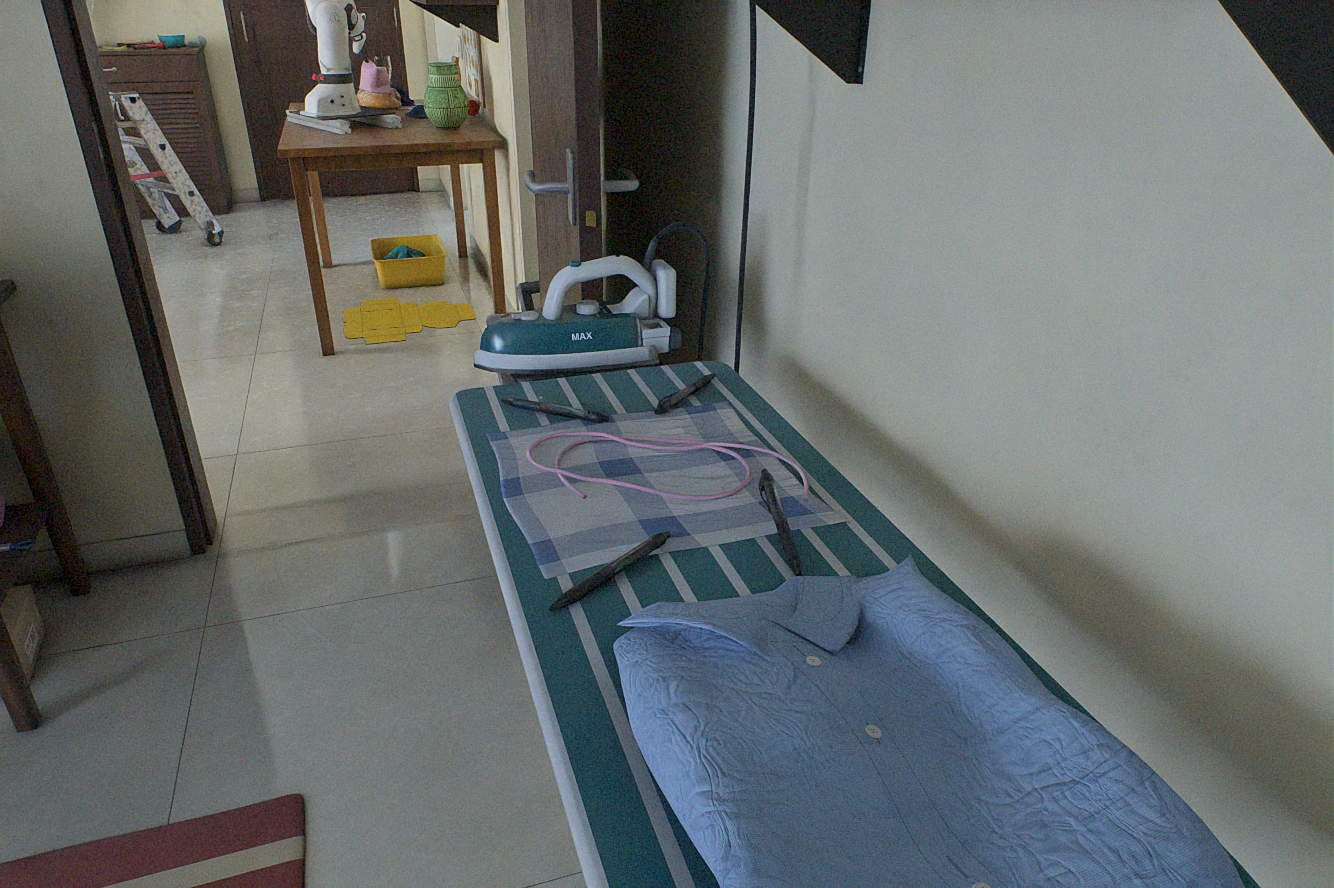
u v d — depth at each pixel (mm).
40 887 1390
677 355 1721
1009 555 852
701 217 1501
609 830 527
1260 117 560
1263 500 594
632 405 1053
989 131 798
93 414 1991
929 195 895
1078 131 701
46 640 1920
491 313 3814
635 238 1881
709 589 736
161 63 4898
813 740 513
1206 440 629
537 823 1514
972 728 556
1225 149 585
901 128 925
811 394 1202
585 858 512
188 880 1403
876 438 1057
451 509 2406
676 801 495
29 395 1933
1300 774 595
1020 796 502
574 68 1150
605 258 1170
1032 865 456
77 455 2018
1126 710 736
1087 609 763
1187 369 636
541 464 922
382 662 1867
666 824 531
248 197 5652
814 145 1102
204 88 5068
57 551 1998
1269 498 589
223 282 4170
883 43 934
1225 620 634
